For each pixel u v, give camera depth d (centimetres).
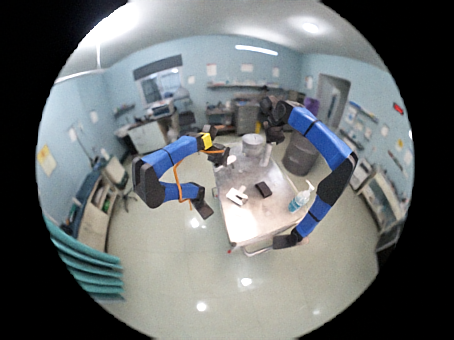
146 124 191.8
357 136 117.3
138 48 91.3
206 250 99.2
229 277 74.7
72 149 61.0
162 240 103.9
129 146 225.1
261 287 61.5
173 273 73.9
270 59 185.1
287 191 58.9
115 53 58.3
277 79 228.0
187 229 118.2
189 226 121.3
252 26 87.3
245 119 243.2
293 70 206.6
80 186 76.4
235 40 144.4
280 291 52.4
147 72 151.7
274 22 59.8
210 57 170.1
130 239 95.0
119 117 195.8
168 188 29.5
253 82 218.2
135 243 92.7
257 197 58.1
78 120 66.7
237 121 249.9
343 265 41.9
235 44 152.6
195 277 73.7
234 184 65.8
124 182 162.0
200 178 181.3
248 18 62.5
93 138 118.2
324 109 237.4
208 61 176.5
